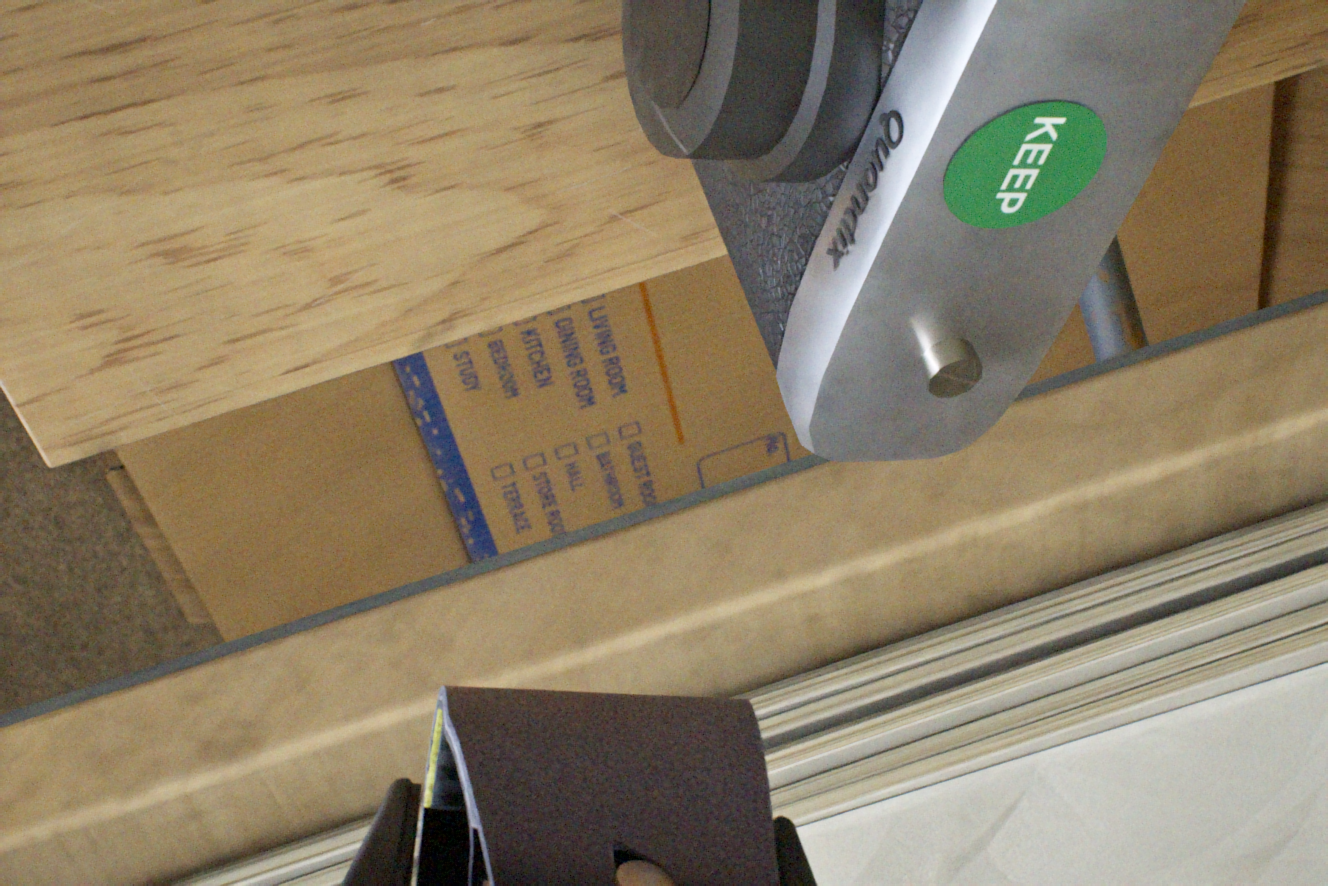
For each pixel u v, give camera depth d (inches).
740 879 9.71
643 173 15.67
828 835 17.25
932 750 17.18
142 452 55.37
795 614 17.09
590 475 60.75
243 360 15.96
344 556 60.55
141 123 14.21
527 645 16.86
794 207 13.71
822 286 13.38
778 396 60.48
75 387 15.71
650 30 13.41
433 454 58.40
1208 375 17.37
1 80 13.69
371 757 16.97
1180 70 12.40
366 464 57.97
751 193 14.25
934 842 17.78
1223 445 17.05
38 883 17.00
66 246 14.77
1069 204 12.96
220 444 55.93
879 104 12.78
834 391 13.64
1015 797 17.60
